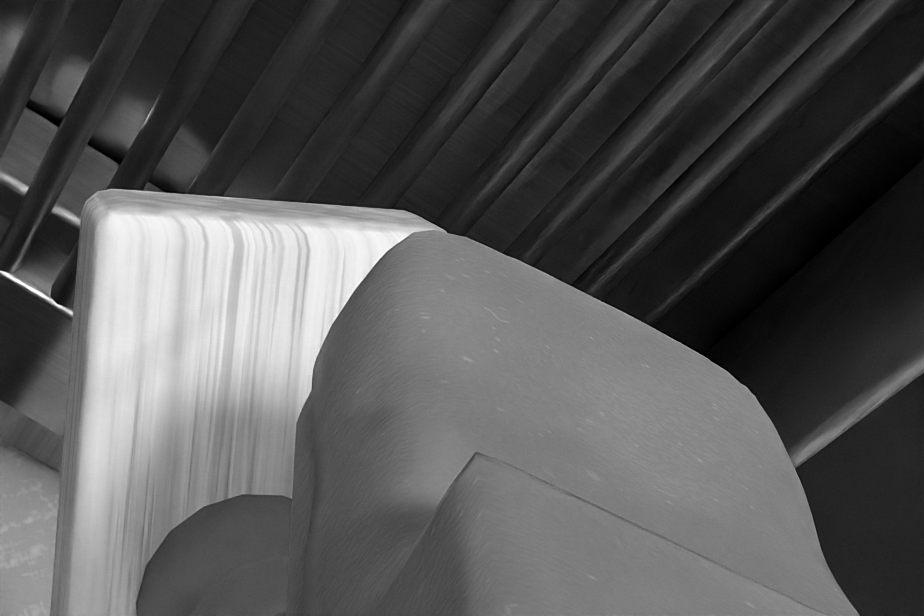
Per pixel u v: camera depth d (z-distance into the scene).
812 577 0.094
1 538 0.464
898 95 0.270
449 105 0.299
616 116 0.320
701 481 0.099
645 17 0.273
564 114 0.292
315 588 0.084
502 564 0.065
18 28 0.355
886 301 0.271
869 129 0.277
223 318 0.145
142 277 0.143
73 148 0.339
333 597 0.081
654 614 0.068
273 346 0.147
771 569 0.092
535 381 0.099
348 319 0.107
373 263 0.148
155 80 0.353
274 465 0.148
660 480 0.096
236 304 0.146
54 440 0.468
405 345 0.098
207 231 0.144
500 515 0.070
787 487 0.105
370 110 0.308
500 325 0.103
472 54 0.292
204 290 0.145
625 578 0.070
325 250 0.147
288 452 0.148
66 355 0.436
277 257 0.146
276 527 0.143
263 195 0.366
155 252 0.143
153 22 0.341
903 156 0.310
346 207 0.156
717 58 0.274
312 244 0.146
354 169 0.352
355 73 0.334
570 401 0.099
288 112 0.347
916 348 0.247
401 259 0.108
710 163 0.290
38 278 0.380
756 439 0.109
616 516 0.075
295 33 0.299
